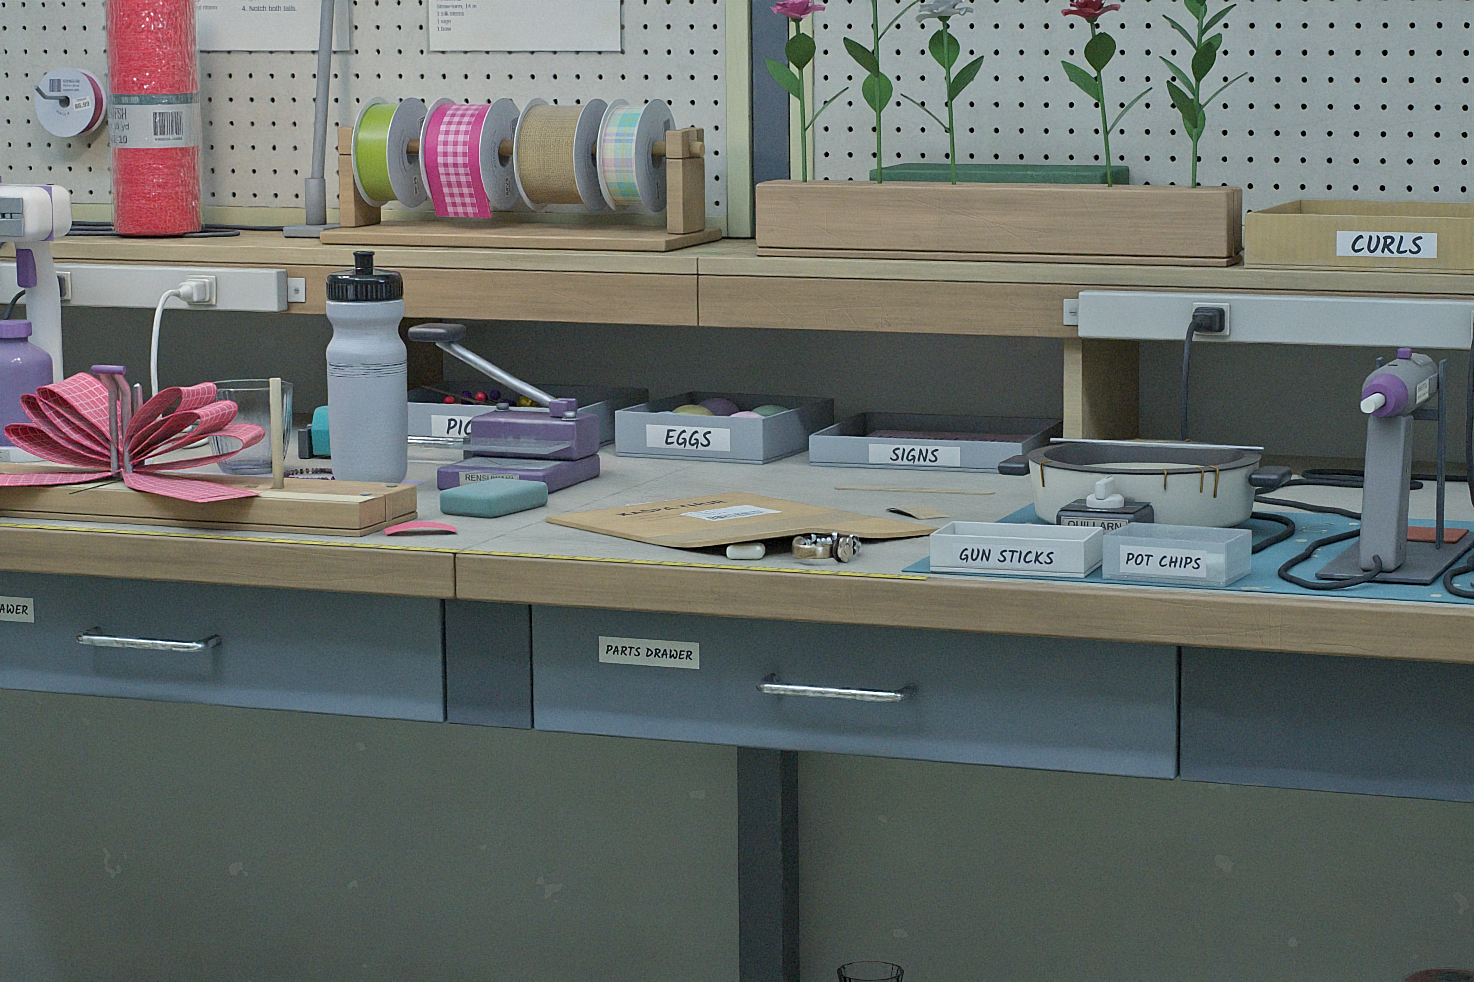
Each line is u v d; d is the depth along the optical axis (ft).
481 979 12.621
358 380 10.518
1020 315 10.691
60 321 11.590
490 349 12.240
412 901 12.678
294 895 12.857
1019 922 11.828
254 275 11.554
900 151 11.444
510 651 9.726
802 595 9.167
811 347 11.800
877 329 10.867
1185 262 10.518
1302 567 9.128
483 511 10.087
